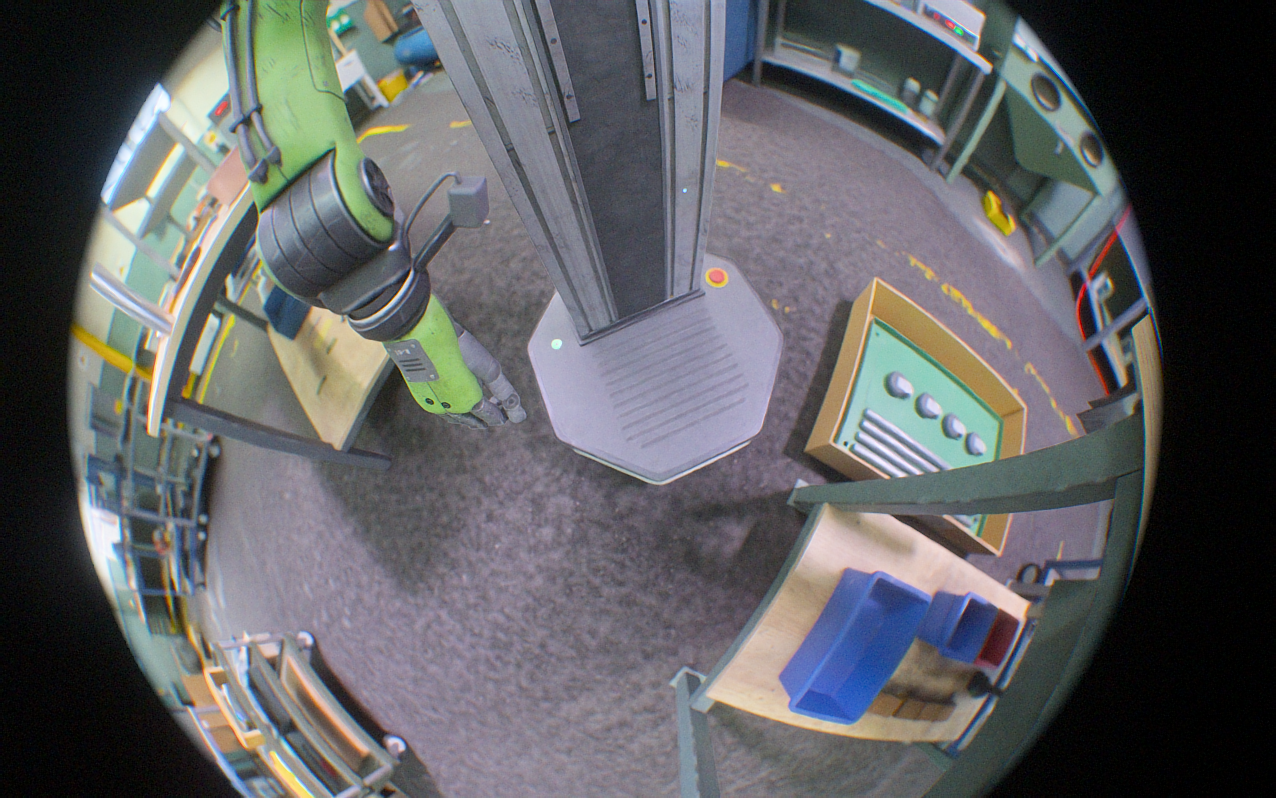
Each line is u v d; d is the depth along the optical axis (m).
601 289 0.546
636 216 0.412
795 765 0.467
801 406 0.812
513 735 0.623
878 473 0.599
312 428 1.027
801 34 1.075
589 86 0.225
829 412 0.723
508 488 0.857
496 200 1.200
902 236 0.917
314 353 0.809
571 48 0.183
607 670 0.679
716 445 0.576
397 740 0.582
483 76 0.181
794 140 1.124
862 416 0.735
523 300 1.022
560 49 0.179
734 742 0.549
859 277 0.893
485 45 0.155
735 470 0.793
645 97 0.250
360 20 1.249
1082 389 0.502
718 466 0.802
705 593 0.714
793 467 0.772
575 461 0.855
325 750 0.307
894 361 0.758
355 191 0.108
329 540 0.877
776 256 0.951
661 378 0.625
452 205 0.146
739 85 1.321
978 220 0.893
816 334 0.861
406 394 0.990
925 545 0.481
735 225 1.005
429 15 0.109
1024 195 0.722
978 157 0.883
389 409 0.985
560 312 0.697
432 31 0.123
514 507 0.840
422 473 0.902
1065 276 0.671
